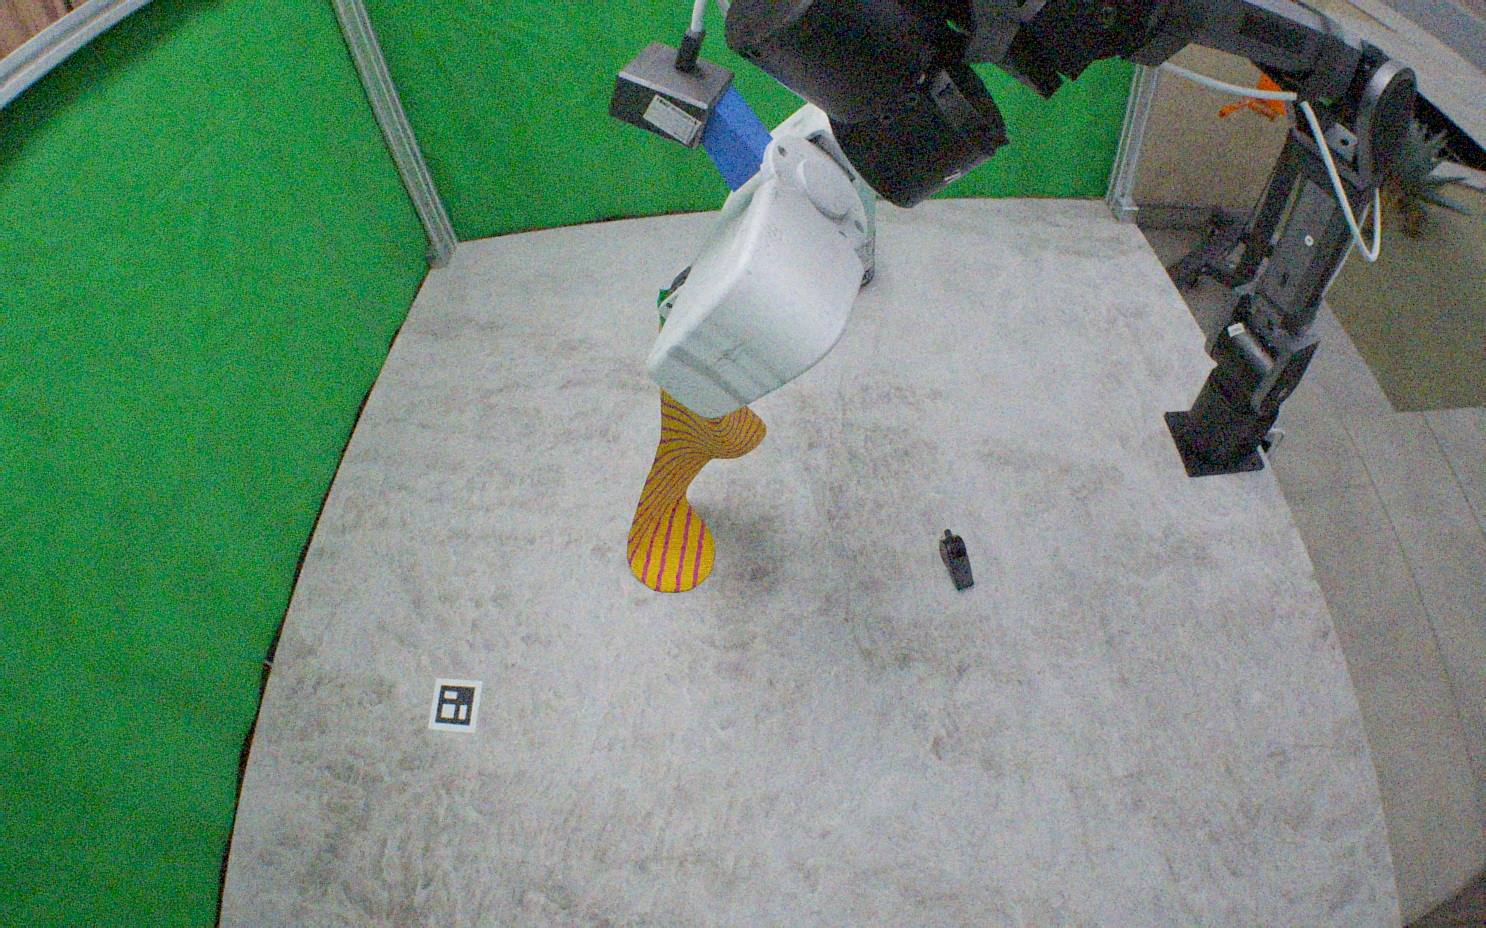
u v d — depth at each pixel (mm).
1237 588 497
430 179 847
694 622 543
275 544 577
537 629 549
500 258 903
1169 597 505
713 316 238
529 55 732
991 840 408
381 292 789
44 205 293
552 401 715
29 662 266
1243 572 506
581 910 399
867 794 442
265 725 493
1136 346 689
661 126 264
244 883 393
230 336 519
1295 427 1564
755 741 476
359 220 729
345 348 713
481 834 437
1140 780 415
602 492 634
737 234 285
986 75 752
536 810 449
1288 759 394
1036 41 205
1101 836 394
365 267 752
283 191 582
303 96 596
